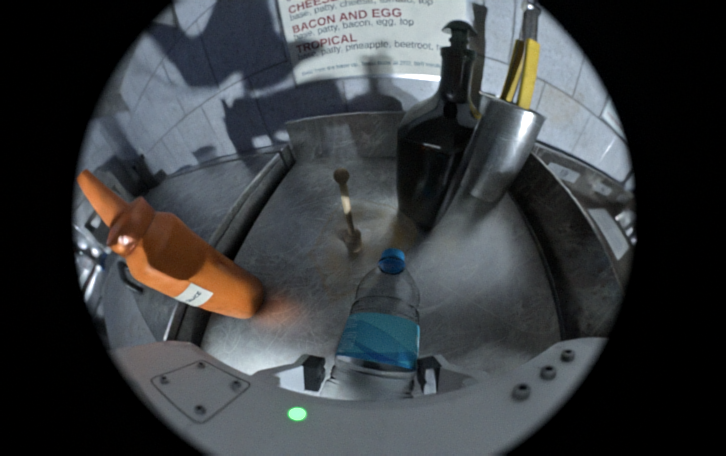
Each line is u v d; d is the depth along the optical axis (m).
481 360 0.088
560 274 0.106
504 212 0.197
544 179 0.149
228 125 0.305
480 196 0.217
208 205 0.223
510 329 0.098
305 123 0.285
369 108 0.260
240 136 0.332
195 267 0.079
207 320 0.143
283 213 0.246
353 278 0.168
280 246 0.204
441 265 0.164
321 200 0.255
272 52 0.178
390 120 0.259
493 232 0.179
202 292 0.083
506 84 0.117
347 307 0.147
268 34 0.148
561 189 0.115
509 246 0.160
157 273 0.051
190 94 0.218
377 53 0.174
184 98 0.223
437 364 0.056
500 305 0.118
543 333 0.077
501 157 0.157
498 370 0.075
